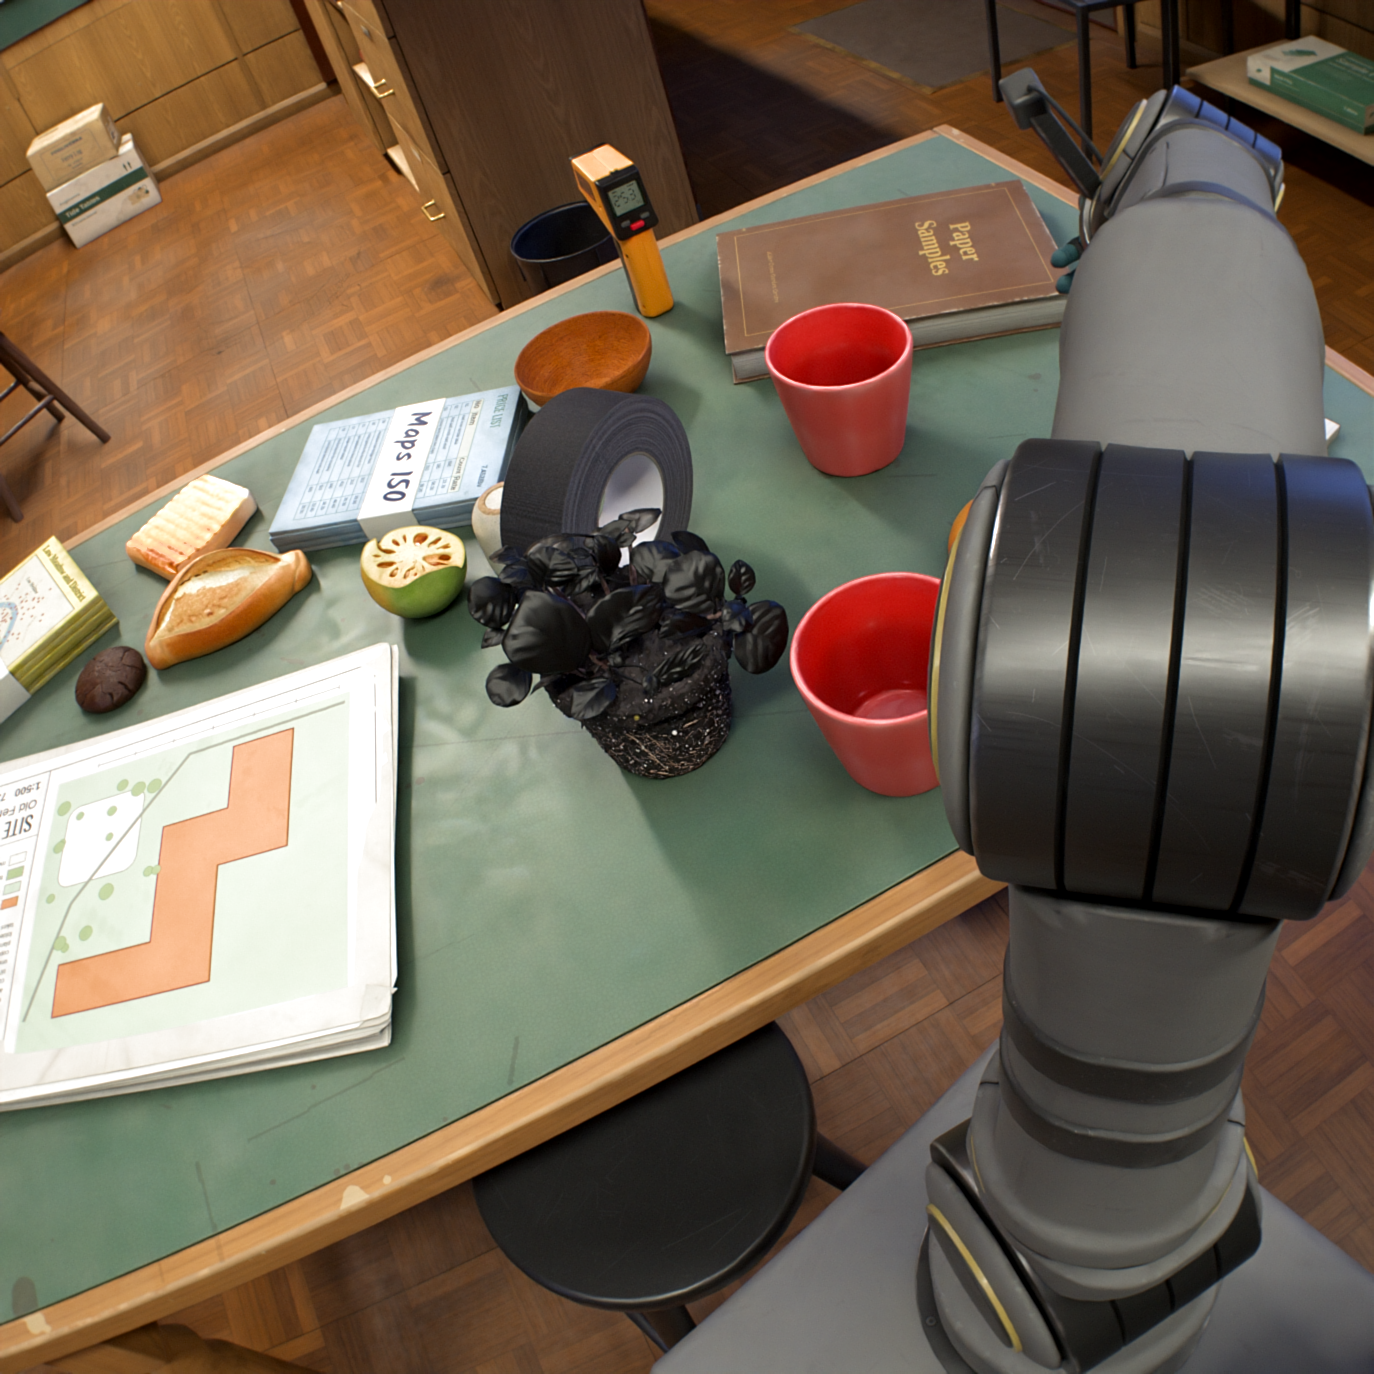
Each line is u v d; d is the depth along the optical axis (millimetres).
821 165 2748
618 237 981
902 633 679
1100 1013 234
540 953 661
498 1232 861
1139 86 2722
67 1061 668
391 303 2797
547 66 2167
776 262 1009
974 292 914
